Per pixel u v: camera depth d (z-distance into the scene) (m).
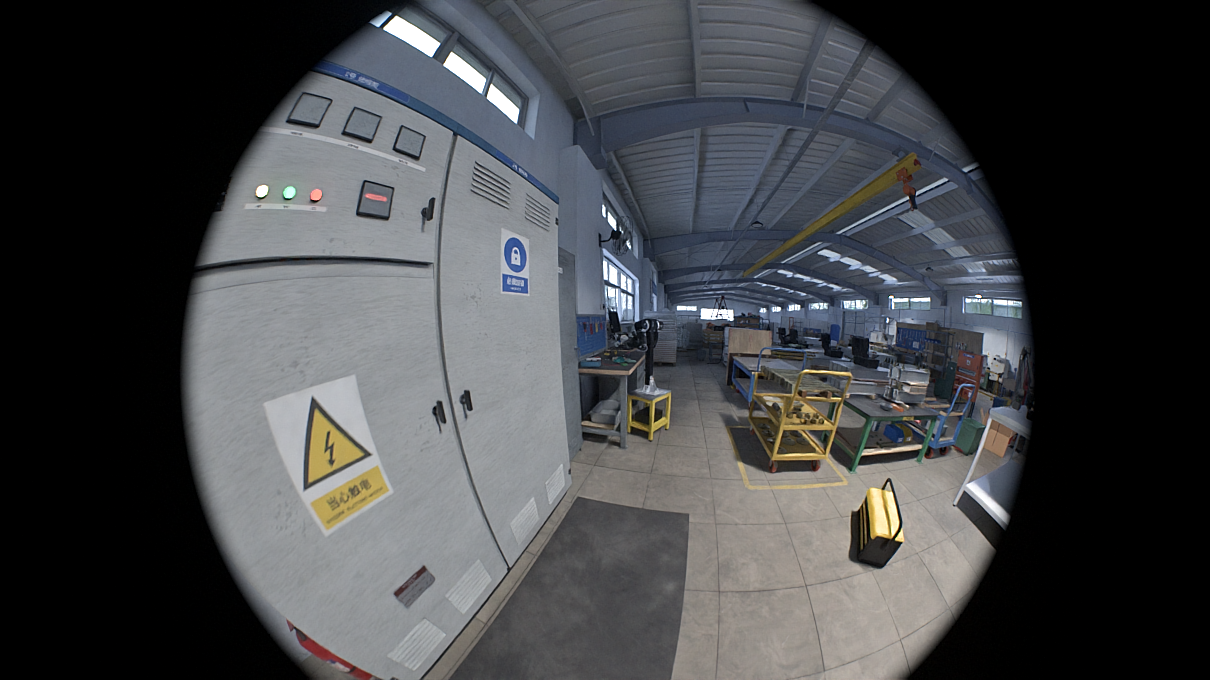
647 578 0.920
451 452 0.649
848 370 2.987
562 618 0.697
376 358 0.409
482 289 0.751
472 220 0.638
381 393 0.426
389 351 0.444
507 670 0.402
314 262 0.219
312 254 0.202
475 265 0.699
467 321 0.704
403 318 0.475
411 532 0.452
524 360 1.040
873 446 1.330
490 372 0.833
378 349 0.413
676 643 0.553
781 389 3.102
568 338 1.834
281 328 0.167
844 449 1.519
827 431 1.872
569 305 1.809
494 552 0.787
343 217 0.243
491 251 0.760
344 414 0.324
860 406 1.400
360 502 0.327
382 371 0.428
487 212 0.694
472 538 0.686
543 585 0.870
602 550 1.117
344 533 0.258
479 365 0.776
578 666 0.468
